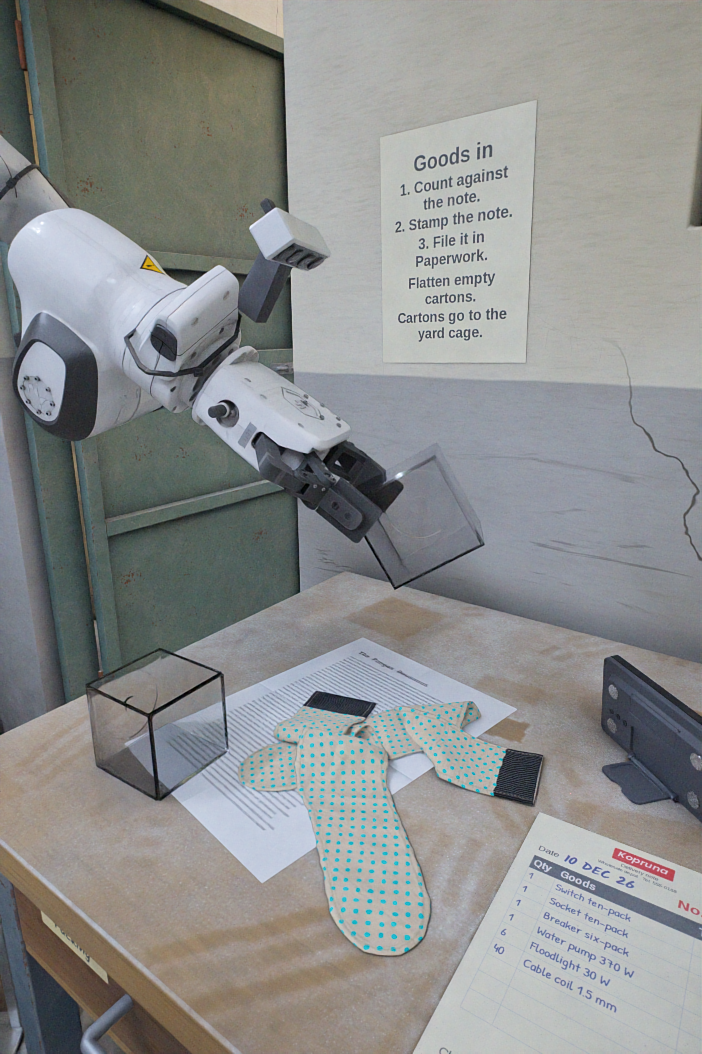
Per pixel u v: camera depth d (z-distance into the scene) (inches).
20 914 22.32
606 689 22.77
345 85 32.64
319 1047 13.18
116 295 19.55
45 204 23.32
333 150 33.88
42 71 56.31
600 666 27.78
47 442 63.91
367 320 35.00
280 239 17.63
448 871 17.41
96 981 19.62
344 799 19.94
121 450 69.92
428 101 30.33
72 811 19.68
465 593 35.25
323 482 18.56
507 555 33.24
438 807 19.72
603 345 28.21
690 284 25.77
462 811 19.55
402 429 35.26
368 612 33.19
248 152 76.07
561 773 21.18
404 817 19.33
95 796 20.30
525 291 29.63
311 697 25.45
